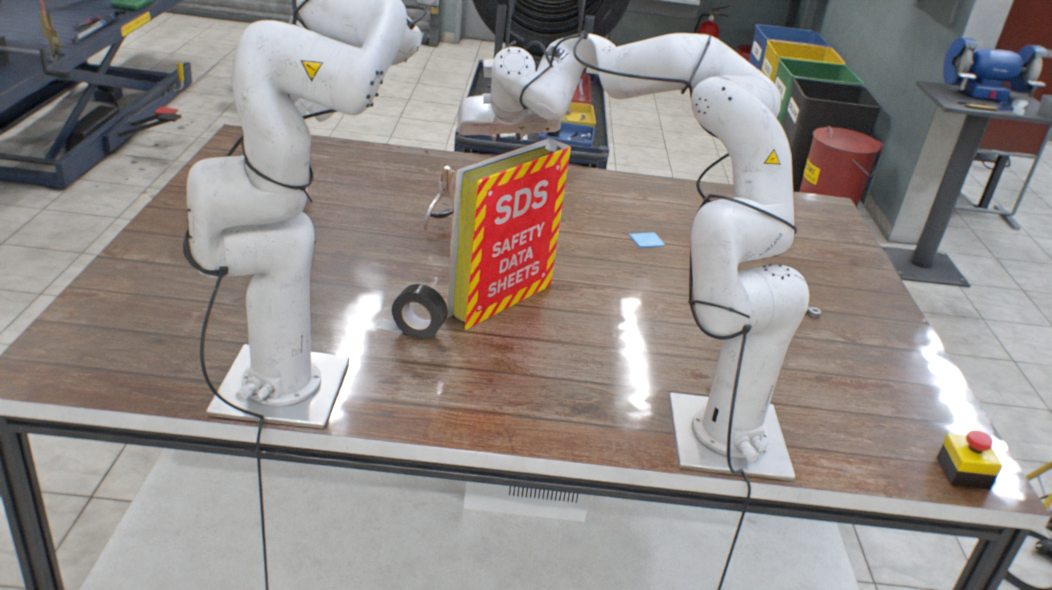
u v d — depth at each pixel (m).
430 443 1.386
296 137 1.140
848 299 1.931
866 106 4.303
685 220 2.182
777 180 1.271
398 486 2.166
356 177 2.185
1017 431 3.038
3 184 3.745
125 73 4.920
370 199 2.090
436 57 5.925
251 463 2.178
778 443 1.463
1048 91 4.269
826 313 1.868
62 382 1.414
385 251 1.887
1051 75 4.229
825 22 5.566
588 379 1.575
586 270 1.913
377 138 4.623
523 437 1.422
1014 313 3.756
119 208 3.679
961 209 4.594
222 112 4.691
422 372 1.539
